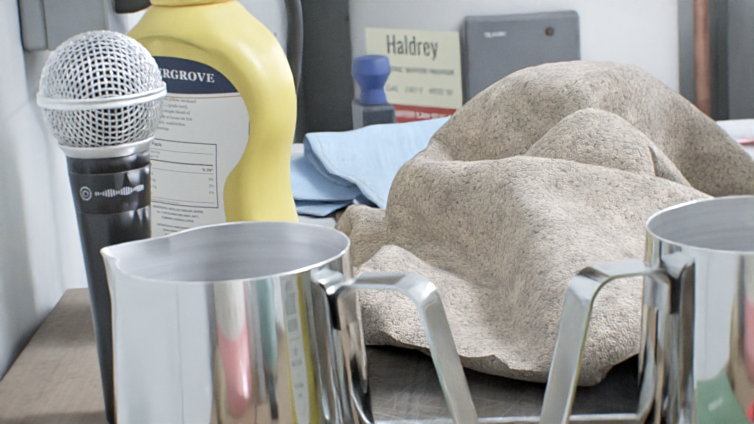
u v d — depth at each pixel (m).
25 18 0.902
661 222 0.587
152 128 0.696
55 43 0.905
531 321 0.700
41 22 0.902
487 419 0.657
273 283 0.535
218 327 0.534
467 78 2.298
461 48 2.330
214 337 0.534
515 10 2.302
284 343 0.539
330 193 1.312
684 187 0.763
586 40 2.326
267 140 0.813
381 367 0.722
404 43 2.372
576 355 0.537
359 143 1.371
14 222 0.871
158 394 0.544
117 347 0.559
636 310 0.678
